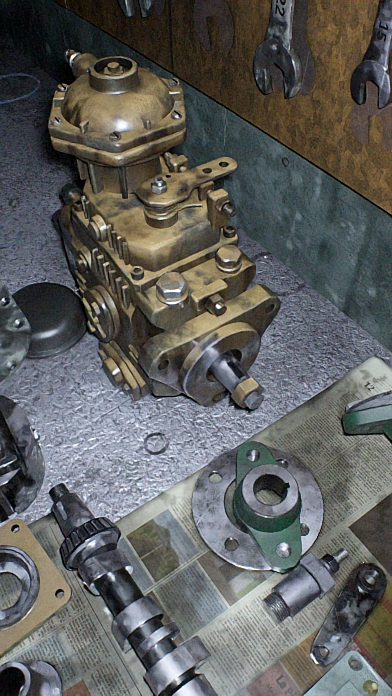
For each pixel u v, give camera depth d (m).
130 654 0.377
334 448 0.473
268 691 0.362
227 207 0.379
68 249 0.524
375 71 0.356
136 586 0.378
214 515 0.435
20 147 0.767
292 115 0.464
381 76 0.355
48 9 0.781
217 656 0.376
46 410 0.502
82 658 0.376
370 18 0.358
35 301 0.549
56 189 0.705
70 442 0.482
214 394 0.469
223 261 0.404
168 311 0.399
